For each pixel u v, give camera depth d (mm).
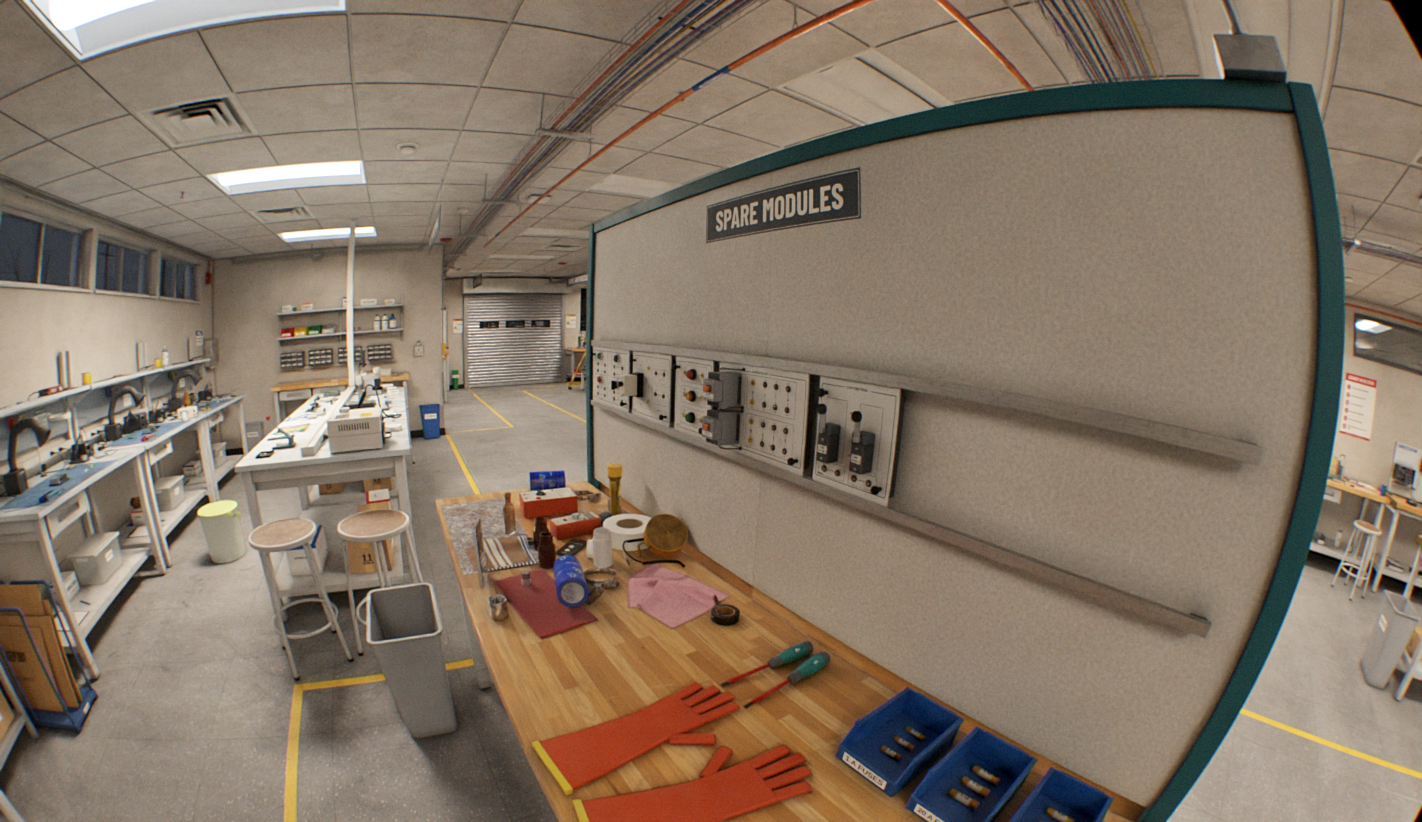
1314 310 229
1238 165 277
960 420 715
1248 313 315
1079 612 542
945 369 730
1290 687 1017
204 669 1461
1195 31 617
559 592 1091
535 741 676
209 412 3205
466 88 1845
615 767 645
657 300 1479
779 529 1108
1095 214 477
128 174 1364
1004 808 500
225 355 4657
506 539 1408
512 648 935
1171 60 824
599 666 906
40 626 694
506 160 3003
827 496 977
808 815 557
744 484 1204
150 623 1574
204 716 1201
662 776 639
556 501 1671
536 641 969
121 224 1988
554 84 1930
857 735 684
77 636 939
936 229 704
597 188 4006
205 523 2342
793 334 1018
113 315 2096
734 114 2332
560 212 4779
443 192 3616
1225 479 361
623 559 1377
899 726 718
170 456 3248
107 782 591
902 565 828
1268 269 278
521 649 935
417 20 1202
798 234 969
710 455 1315
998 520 665
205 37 766
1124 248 452
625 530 1444
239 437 4945
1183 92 304
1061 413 541
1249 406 328
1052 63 1211
